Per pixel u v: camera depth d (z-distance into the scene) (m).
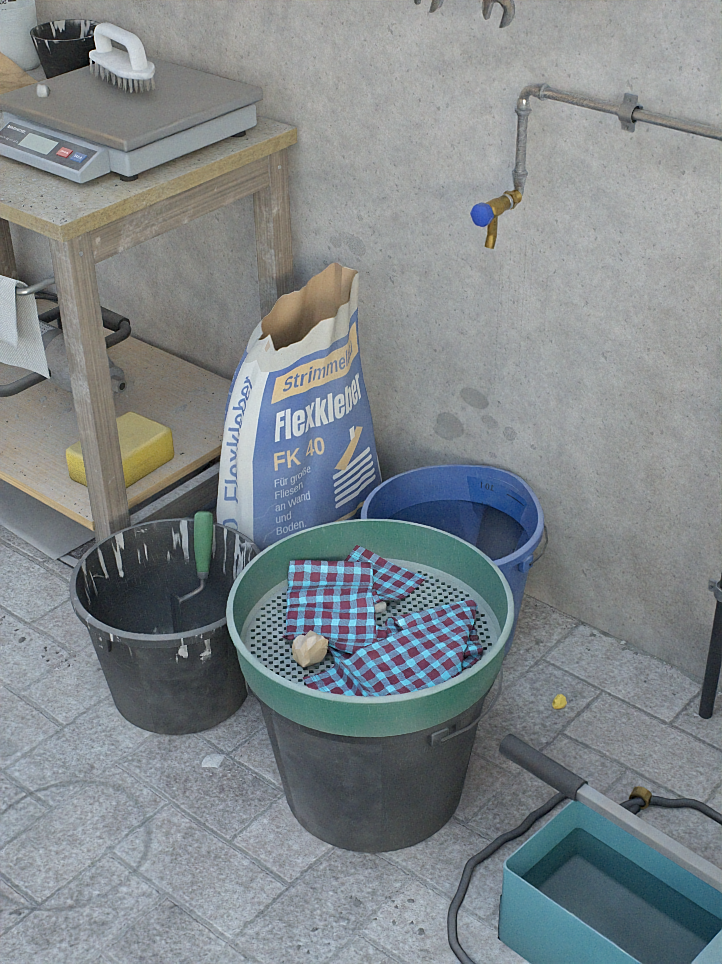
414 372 2.387
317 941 1.858
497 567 1.945
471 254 2.181
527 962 1.824
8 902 1.921
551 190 2.024
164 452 2.439
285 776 1.968
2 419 2.594
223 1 2.291
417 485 2.340
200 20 2.346
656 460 2.121
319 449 2.271
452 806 2.005
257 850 1.988
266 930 1.874
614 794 2.062
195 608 2.330
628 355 2.066
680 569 2.188
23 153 2.130
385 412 2.483
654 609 2.264
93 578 2.202
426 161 2.156
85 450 2.237
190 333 2.762
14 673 2.309
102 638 2.050
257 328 2.256
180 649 2.046
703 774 2.092
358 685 1.827
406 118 2.144
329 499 2.318
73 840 2.010
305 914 1.894
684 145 1.848
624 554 2.253
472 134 2.073
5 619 2.425
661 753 2.129
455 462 2.420
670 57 1.804
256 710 2.225
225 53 2.342
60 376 2.504
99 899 1.922
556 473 2.272
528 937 1.794
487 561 1.955
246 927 1.879
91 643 2.368
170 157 2.131
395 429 2.486
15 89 2.459
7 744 2.173
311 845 1.994
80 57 2.412
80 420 2.206
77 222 1.996
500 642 1.812
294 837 2.007
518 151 1.988
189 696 2.121
